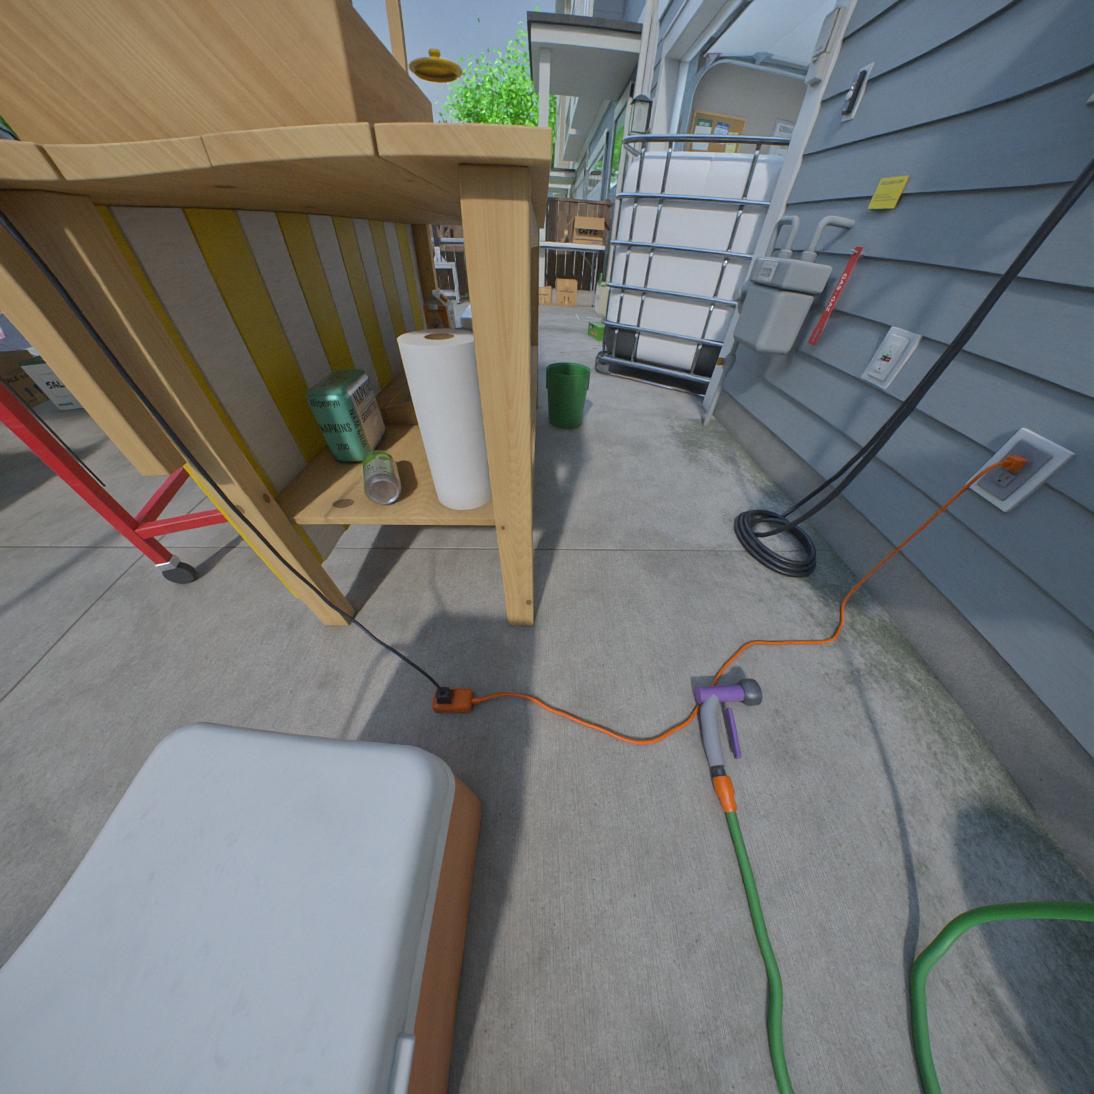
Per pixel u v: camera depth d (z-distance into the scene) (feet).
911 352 2.610
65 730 1.755
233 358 1.625
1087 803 1.542
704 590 2.993
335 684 2.186
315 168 0.801
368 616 2.591
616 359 7.096
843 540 3.392
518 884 1.537
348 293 2.667
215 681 2.116
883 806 1.815
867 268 2.953
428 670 2.310
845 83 2.869
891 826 1.739
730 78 8.326
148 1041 0.494
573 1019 1.209
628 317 6.531
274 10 0.575
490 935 1.393
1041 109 1.634
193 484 3.732
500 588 2.878
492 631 2.569
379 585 2.819
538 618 2.681
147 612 2.442
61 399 5.216
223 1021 0.528
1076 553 1.662
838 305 3.305
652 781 1.900
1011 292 1.896
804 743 2.079
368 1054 0.532
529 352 1.174
